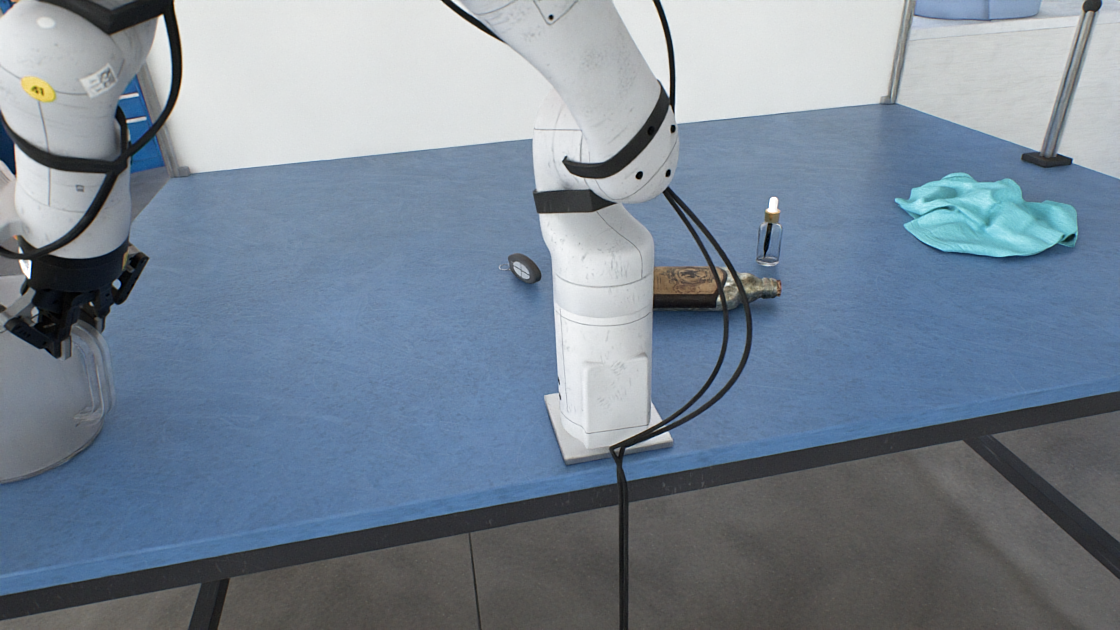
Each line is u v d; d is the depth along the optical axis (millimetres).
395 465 684
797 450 722
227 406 784
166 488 671
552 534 1736
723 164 1453
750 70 1727
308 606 1584
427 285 1026
